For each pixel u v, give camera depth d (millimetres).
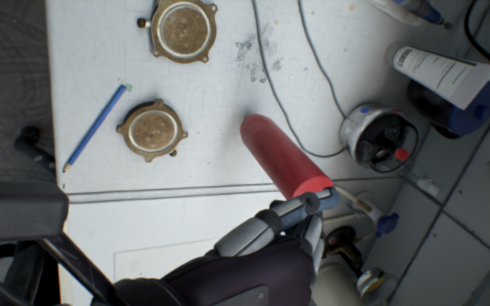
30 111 1234
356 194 749
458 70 485
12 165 1308
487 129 617
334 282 802
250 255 189
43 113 1253
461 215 646
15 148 1177
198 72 490
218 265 181
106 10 413
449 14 591
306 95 574
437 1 569
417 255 733
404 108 667
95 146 493
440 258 686
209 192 607
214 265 181
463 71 480
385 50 583
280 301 193
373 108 603
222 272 178
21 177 1343
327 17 516
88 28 416
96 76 446
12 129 1244
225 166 590
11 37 1104
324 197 225
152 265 640
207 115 530
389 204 810
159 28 432
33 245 813
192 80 493
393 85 628
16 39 1112
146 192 562
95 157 502
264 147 446
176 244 634
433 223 718
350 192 739
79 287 607
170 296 160
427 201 723
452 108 551
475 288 625
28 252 785
